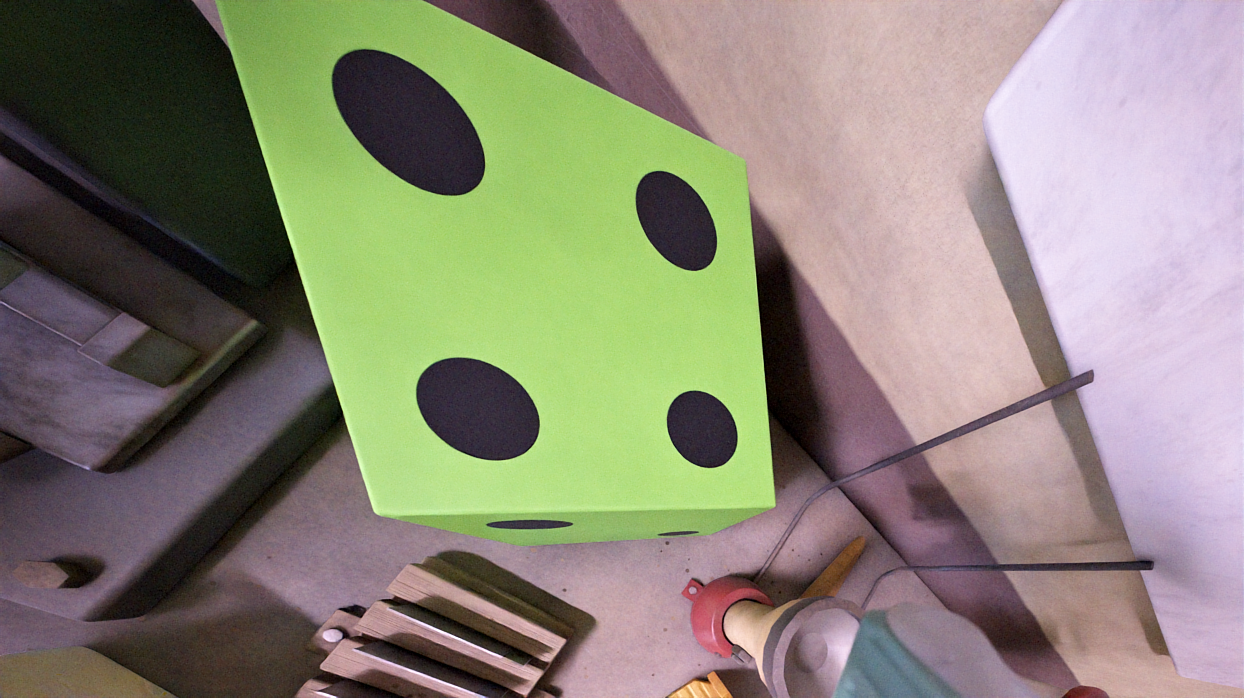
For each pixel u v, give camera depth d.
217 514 0.165
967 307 0.164
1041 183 0.104
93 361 0.136
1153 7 0.075
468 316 0.104
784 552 0.333
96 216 0.133
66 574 0.141
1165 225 0.099
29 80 0.093
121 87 0.104
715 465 0.145
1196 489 0.153
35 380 0.131
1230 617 0.202
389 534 0.203
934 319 0.177
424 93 0.094
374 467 0.098
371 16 0.088
